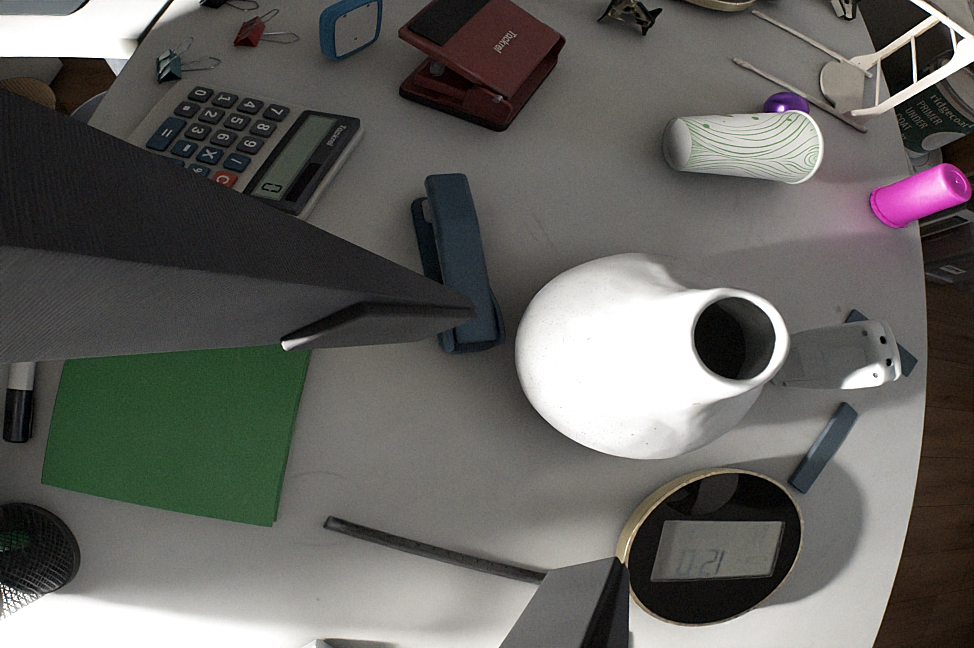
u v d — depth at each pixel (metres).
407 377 0.349
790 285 0.420
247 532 0.311
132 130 0.345
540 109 0.409
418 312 0.067
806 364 0.357
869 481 0.402
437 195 0.322
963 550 1.271
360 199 0.367
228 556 0.305
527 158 0.397
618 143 0.415
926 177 0.392
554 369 0.284
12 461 0.287
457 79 0.363
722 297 0.239
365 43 0.387
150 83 0.354
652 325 0.253
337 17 0.326
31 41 0.346
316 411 0.335
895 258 0.455
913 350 0.438
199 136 0.336
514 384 0.361
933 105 0.730
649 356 0.252
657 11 0.419
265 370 0.317
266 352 0.319
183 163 0.331
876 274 0.445
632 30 0.449
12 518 0.277
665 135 0.413
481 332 0.326
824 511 0.388
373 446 0.337
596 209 0.399
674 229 0.408
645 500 0.352
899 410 0.422
